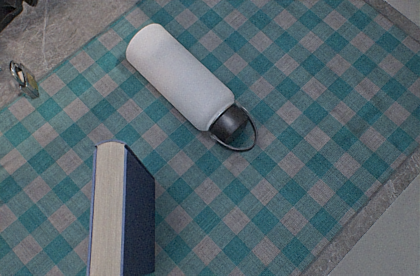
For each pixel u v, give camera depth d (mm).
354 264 581
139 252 521
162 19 786
